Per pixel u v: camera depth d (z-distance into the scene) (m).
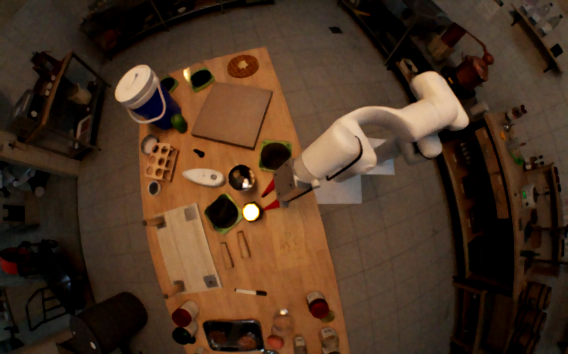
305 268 0.652
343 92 1.779
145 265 1.427
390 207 1.533
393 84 1.823
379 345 1.228
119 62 2.001
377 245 1.465
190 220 0.671
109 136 1.716
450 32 0.887
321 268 0.651
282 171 0.435
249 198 0.708
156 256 0.657
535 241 0.520
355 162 0.313
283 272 0.649
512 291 0.533
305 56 1.887
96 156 1.667
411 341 1.202
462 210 1.309
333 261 1.447
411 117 0.297
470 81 0.920
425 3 1.109
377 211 1.528
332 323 0.597
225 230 0.661
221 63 0.849
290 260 0.641
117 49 2.094
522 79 0.528
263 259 0.661
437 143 0.466
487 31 0.657
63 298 1.005
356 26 2.059
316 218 0.691
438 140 0.468
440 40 1.034
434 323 1.227
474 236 1.242
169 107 0.670
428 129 0.293
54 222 1.478
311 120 1.707
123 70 1.948
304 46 1.927
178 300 0.618
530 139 0.615
